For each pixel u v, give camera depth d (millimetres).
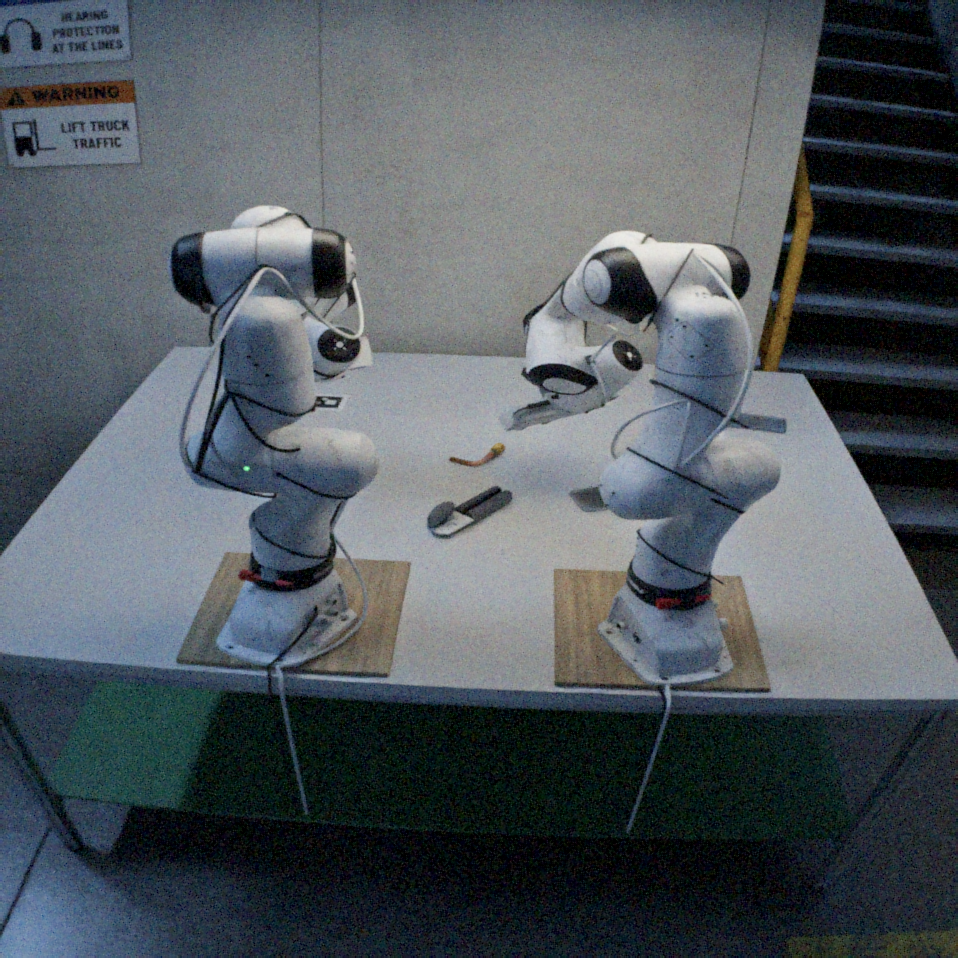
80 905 1740
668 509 1257
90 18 1927
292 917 1763
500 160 2156
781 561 1690
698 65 1969
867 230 4896
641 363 1593
